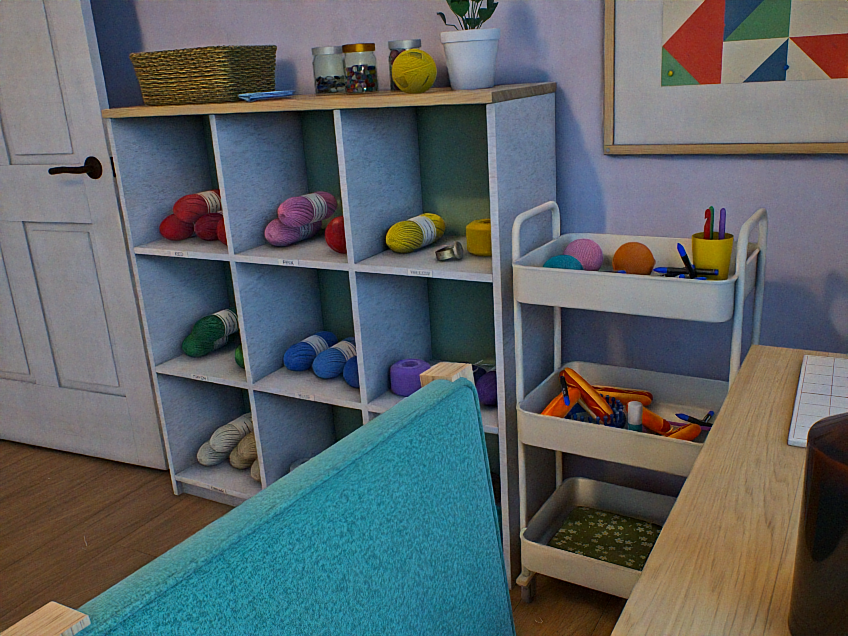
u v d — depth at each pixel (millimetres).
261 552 492
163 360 2283
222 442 2335
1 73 2290
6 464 2663
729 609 634
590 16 1721
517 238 1538
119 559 2087
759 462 852
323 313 2314
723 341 1791
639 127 1725
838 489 527
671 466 1462
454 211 2000
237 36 2199
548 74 1804
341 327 2297
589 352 1962
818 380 1026
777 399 998
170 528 2215
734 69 1598
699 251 1496
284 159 2104
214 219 2134
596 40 1730
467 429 690
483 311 2046
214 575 465
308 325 2266
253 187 2011
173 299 2292
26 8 2177
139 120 2126
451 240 1967
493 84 1701
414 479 619
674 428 1638
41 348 2589
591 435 1531
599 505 1919
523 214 1554
